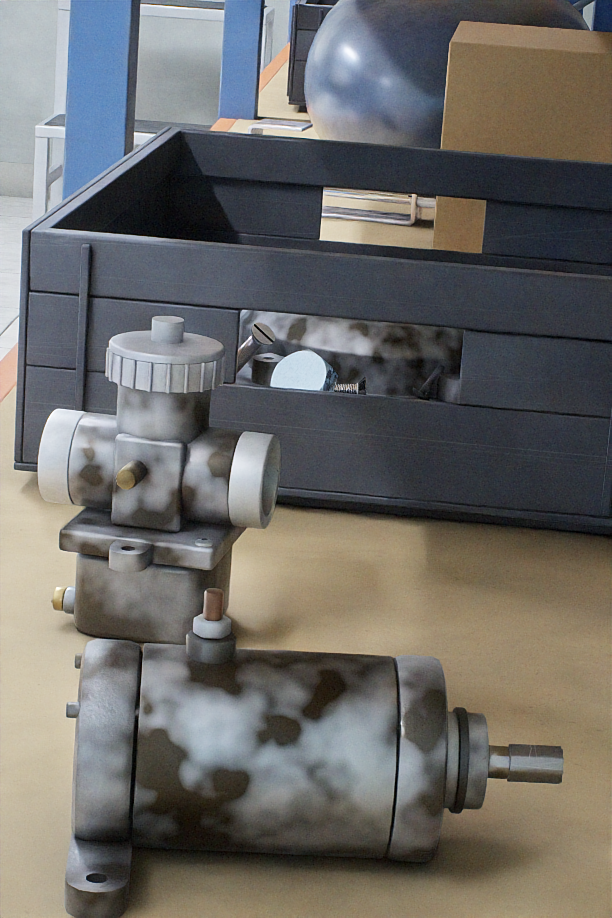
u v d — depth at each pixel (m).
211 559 0.829
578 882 0.677
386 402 1.008
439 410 1.007
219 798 0.650
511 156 1.363
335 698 0.657
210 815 0.653
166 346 0.834
